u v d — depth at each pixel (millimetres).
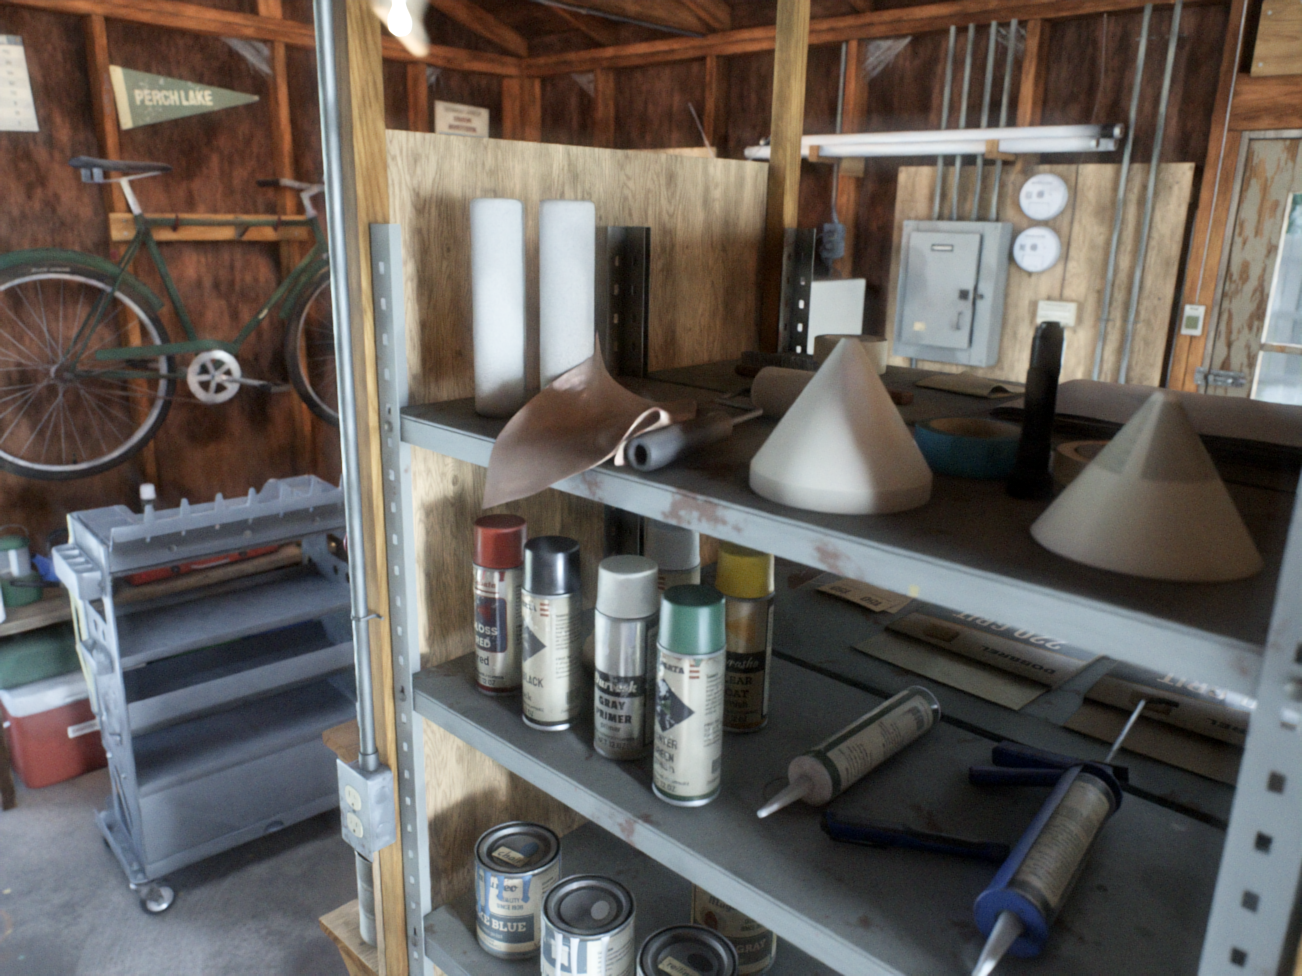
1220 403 1112
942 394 1270
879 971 752
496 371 1042
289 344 3480
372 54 1008
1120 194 2722
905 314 3140
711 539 1664
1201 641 550
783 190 1564
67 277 2933
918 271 3083
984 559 655
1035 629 616
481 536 1099
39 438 3321
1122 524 642
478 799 1384
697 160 1453
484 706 1119
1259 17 2542
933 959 753
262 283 3776
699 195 1471
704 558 1661
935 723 1072
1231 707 1143
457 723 1106
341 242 1036
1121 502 647
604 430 984
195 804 2582
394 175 1097
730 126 3735
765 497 785
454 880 1381
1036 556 663
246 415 3833
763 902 824
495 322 1028
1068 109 2899
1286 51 2430
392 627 1160
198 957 2444
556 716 1066
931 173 3111
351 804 1204
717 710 926
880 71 3256
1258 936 554
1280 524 748
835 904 811
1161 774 1014
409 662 1147
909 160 3268
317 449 4085
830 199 3497
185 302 3581
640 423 867
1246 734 1083
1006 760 1009
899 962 749
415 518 1210
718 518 781
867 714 1028
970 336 3040
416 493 1203
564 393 1010
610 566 984
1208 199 2618
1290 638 516
